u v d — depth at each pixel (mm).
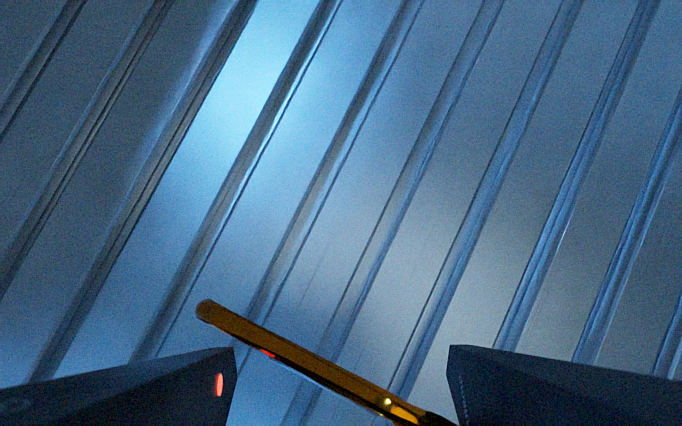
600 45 249
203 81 247
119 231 234
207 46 236
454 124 239
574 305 232
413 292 229
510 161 240
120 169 227
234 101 234
